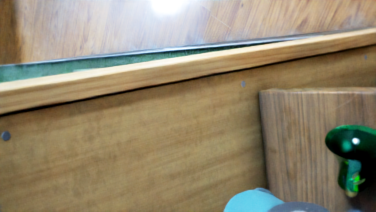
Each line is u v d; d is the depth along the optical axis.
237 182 0.625
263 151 0.657
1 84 0.502
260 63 0.644
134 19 1.971
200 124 0.580
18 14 2.645
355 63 0.808
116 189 0.504
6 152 0.428
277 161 0.636
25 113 0.439
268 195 0.161
